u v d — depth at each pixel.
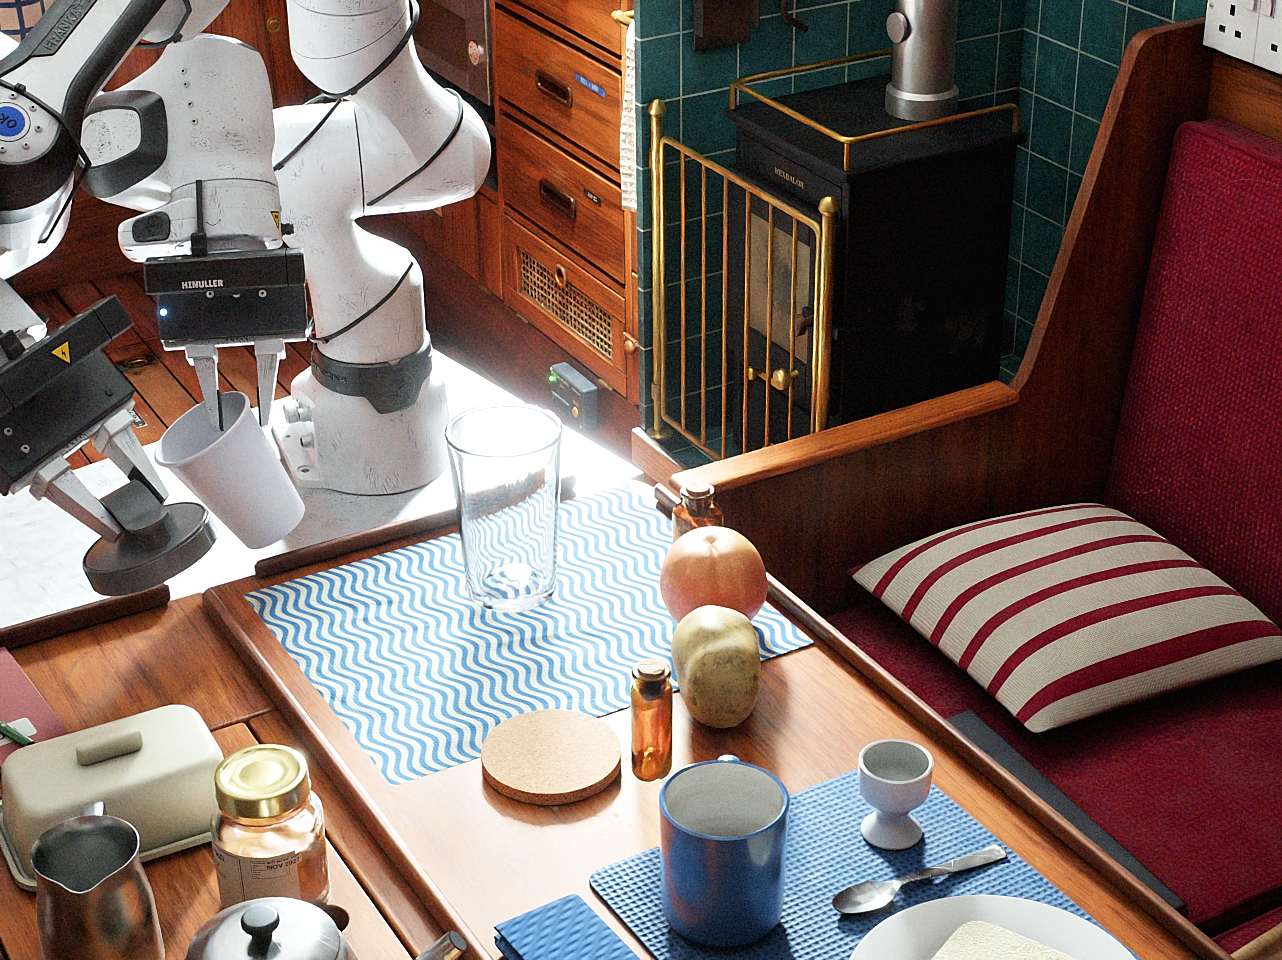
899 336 2.313
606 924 1.360
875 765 1.446
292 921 1.192
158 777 1.420
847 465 2.187
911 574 2.151
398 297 2.080
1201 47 2.191
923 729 1.559
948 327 2.344
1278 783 1.966
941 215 2.270
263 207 1.722
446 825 1.465
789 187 2.291
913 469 2.238
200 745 1.449
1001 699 2.004
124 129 1.731
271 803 1.325
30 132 1.447
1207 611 2.072
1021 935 1.344
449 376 2.389
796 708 1.584
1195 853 1.885
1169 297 2.244
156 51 3.997
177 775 1.425
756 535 2.164
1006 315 2.775
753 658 1.533
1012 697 1.995
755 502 2.144
